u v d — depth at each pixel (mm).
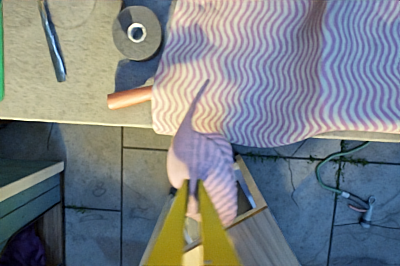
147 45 453
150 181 1396
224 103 453
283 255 701
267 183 1375
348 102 363
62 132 1378
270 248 700
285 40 432
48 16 477
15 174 1100
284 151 1350
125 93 463
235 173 1221
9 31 483
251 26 428
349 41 363
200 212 158
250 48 442
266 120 456
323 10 353
